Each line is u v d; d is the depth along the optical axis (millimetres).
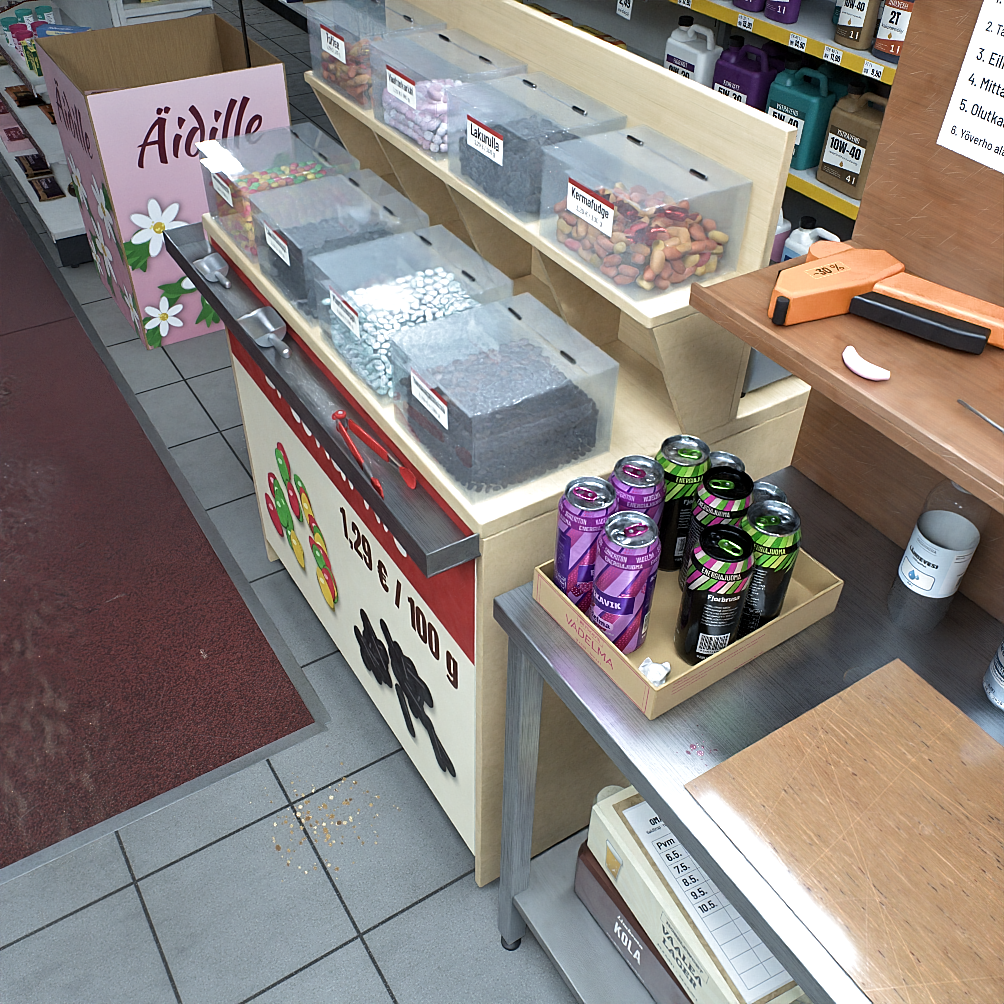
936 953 857
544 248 1287
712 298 1022
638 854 1382
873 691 1071
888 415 876
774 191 1142
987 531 1124
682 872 1358
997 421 882
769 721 1041
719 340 1241
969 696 1071
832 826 947
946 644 1126
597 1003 1453
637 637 1077
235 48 3116
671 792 975
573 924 1542
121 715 2058
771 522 1026
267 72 2817
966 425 877
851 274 1004
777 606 1076
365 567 1694
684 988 1351
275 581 2358
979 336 937
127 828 1864
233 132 2861
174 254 1771
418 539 1243
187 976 1661
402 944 1709
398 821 1886
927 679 1088
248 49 3015
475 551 1216
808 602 1105
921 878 909
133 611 2277
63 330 3183
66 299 3328
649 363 1463
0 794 1914
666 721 1039
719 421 1342
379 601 1691
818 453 1313
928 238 1061
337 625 2012
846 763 1001
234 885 1784
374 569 1652
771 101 2940
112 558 2406
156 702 2085
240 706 2081
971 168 992
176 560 2405
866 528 1272
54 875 1792
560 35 1378
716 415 1330
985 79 948
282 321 1576
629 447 1309
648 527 1020
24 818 1876
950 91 983
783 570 1035
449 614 1409
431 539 1243
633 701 1053
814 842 934
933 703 1060
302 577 2137
